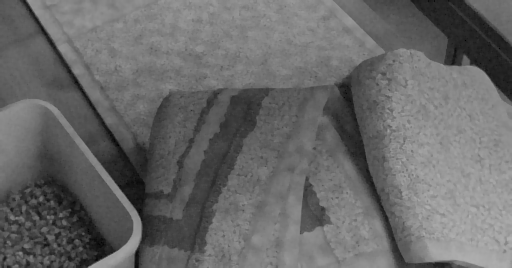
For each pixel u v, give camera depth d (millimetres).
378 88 505
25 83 632
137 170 576
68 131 510
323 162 511
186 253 474
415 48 1863
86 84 624
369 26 664
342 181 505
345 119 536
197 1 678
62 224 532
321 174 506
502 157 529
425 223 472
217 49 644
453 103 524
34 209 549
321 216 489
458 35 732
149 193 503
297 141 505
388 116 496
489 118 547
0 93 626
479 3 697
